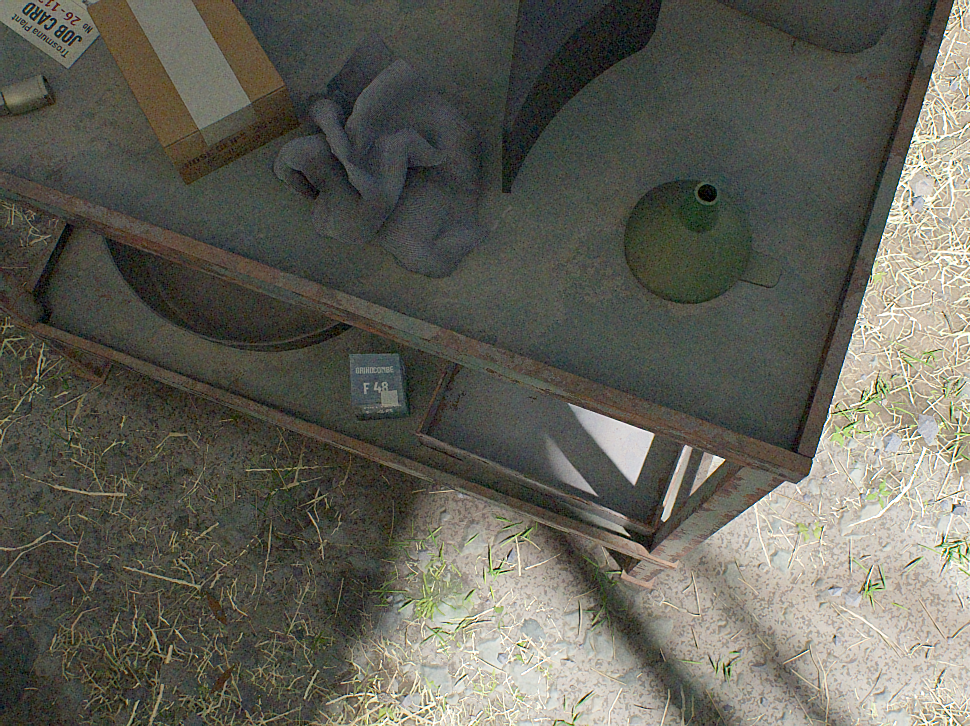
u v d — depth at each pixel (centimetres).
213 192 82.5
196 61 78.4
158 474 158.4
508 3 86.2
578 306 80.1
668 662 151.4
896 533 155.5
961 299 163.9
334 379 138.9
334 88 83.8
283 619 153.3
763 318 79.7
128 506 157.3
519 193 82.3
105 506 157.4
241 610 153.6
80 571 154.6
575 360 79.1
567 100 83.5
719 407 78.1
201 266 80.7
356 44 85.4
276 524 156.5
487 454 136.1
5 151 83.5
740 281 80.4
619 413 77.0
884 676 150.7
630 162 82.8
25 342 163.5
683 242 76.2
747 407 78.1
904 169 169.1
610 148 83.1
